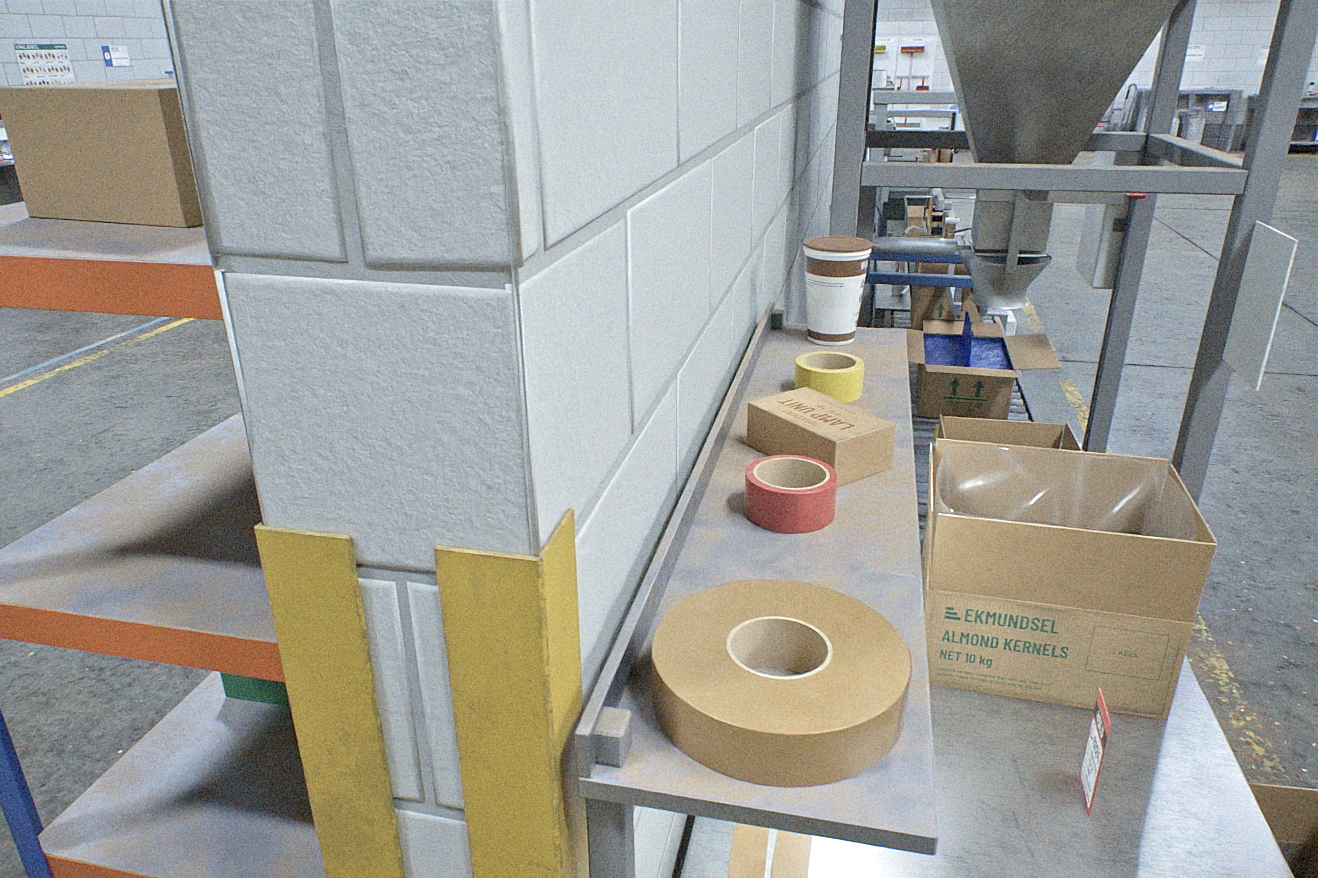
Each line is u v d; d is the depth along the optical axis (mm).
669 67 860
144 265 724
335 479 611
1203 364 2067
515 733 656
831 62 3466
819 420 1123
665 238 900
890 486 1092
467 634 631
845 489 1086
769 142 1700
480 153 502
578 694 711
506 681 639
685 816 1362
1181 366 5528
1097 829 1280
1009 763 1398
